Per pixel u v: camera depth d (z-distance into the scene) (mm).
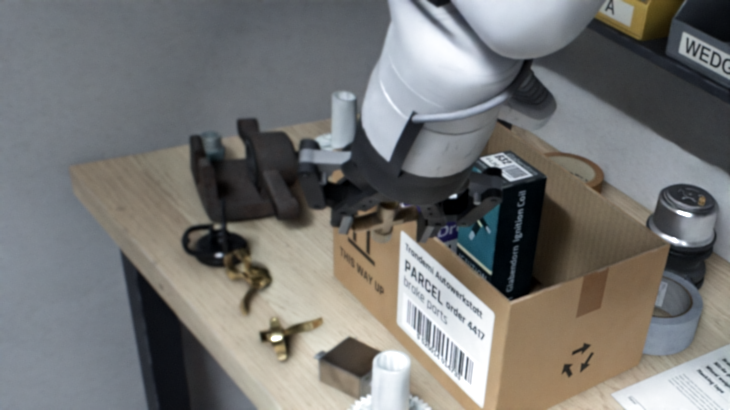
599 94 1236
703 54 861
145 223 971
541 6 355
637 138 1212
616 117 1227
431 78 428
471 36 427
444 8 420
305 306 912
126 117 1081
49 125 1021
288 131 1206
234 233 963
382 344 888
